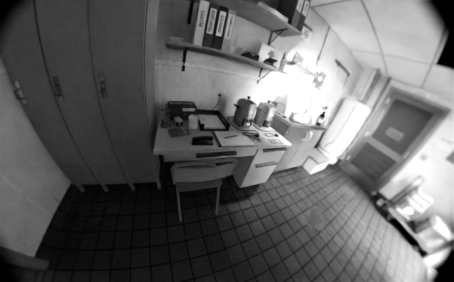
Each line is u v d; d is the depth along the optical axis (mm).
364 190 1743
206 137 794
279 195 1446
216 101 1240
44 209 458
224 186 1435
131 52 495
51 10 208
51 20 232
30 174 403
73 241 537
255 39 968
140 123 743
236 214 1152
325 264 742
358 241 904
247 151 965
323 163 1895
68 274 361
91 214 763
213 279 643
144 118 734
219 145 834
